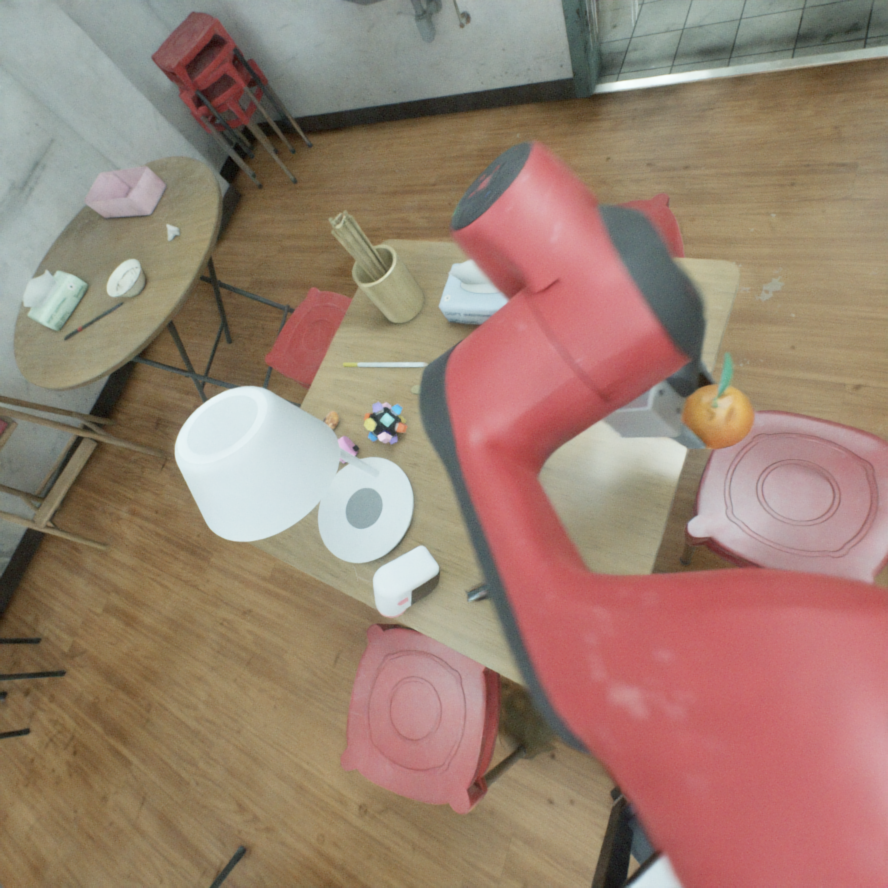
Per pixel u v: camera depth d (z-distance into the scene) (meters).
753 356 1.431
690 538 0.935
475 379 0.291
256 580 1.828
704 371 0.508
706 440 0.505
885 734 0.103
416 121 2.419
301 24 2.171
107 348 1.390
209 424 0.581
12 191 2.052
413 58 2.146
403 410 0.922
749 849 0.108
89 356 1.412
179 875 1.547
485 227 0.292
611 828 0.963
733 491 0.912
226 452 0.539
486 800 1.298
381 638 1.074
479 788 0.965
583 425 0.295
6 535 2.275
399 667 1.036
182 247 1.425
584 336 0.257
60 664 2.061
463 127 2.269
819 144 1.579
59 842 1.759
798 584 0.138
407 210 2.218
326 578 0.860
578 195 0.291
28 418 1.838
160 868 1.579
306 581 1.744
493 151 2.139
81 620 2.104
